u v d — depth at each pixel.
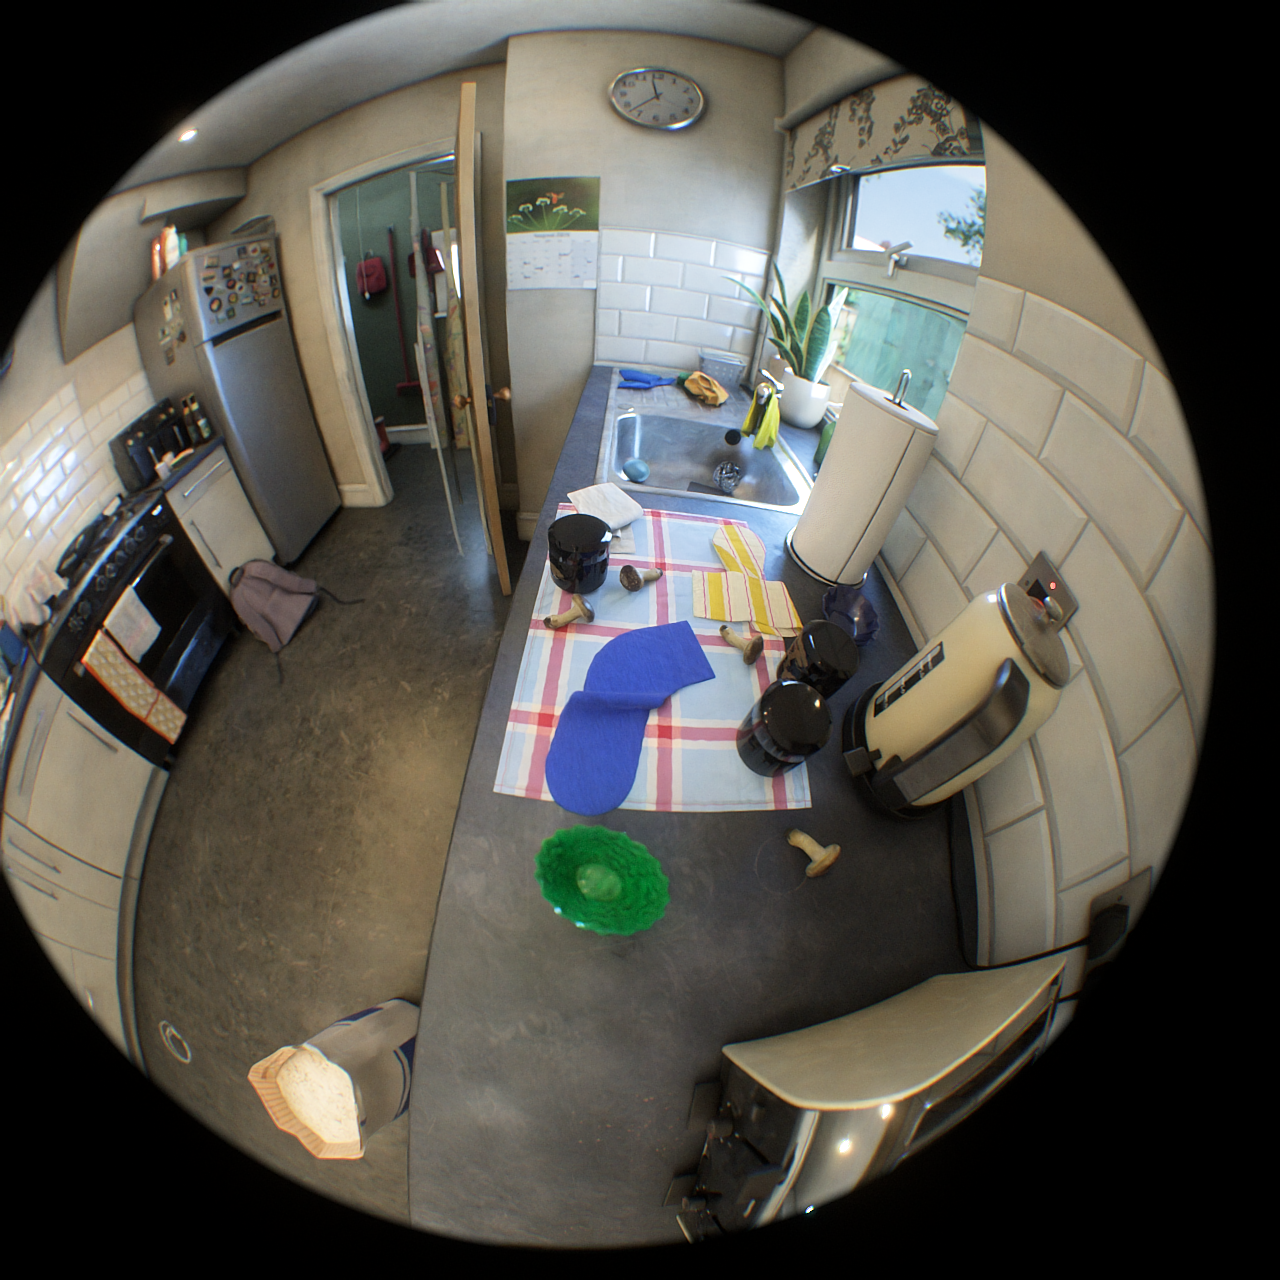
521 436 1.564
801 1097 0.062
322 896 0.854
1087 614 0.143
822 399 0.879
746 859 0.288
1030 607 0.170
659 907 0.264
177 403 0.969
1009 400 0.218
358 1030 0.401
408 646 1.534
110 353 0.482
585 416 0.902
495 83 0.415
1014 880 0.156
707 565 0.538
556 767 0.346
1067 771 0.139
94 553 0.653
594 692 0.373
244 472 1.323
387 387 2.463
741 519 0.623
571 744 0.362
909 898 0.230
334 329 1.342
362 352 2.218
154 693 0.880
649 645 0.441
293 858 0.916
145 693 0.828
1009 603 0.177
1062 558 0.180
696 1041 0.175
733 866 0.285
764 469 0.884
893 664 0.428
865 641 0.418
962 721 0.170
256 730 1.209
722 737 0.369
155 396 0.898
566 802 0.324
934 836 0.268
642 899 0.269
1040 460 0.193
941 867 0.242
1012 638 0.167
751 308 1.023
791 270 0.831
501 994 0.208
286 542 1.704
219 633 1.335
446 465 2.558
